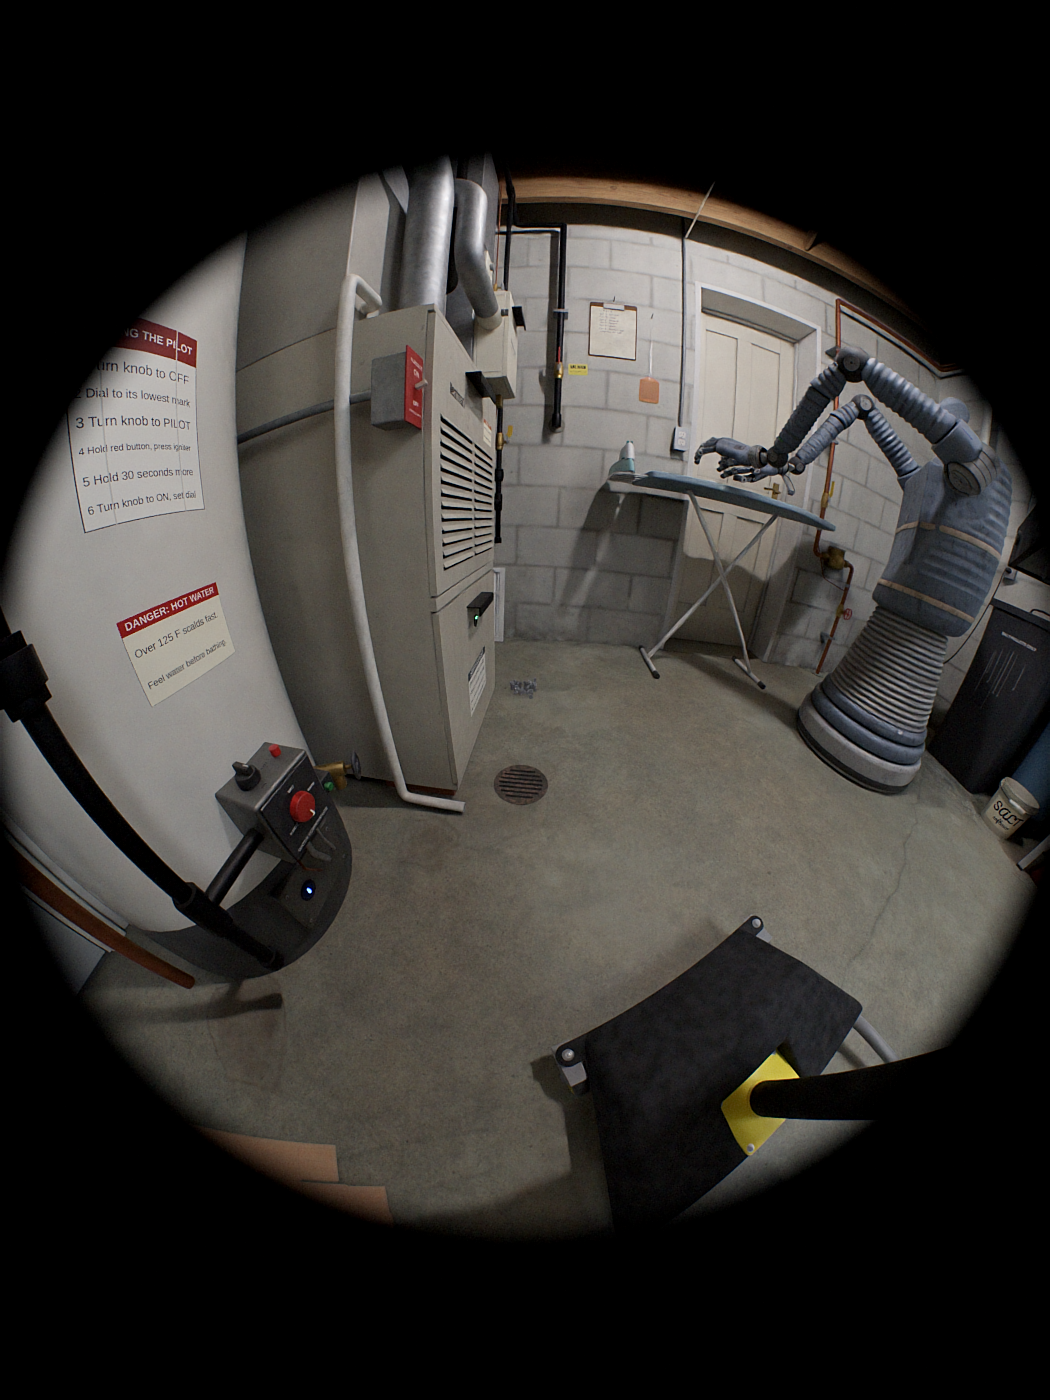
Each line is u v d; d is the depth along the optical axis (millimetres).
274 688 405
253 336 258
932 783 745
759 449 791
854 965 349
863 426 883
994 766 545
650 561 1518
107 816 115
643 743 1024
